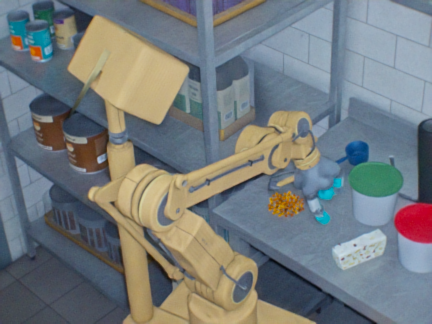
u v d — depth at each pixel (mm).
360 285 1994
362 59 2431
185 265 1715
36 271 3393
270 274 3094
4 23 2962
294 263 2077
